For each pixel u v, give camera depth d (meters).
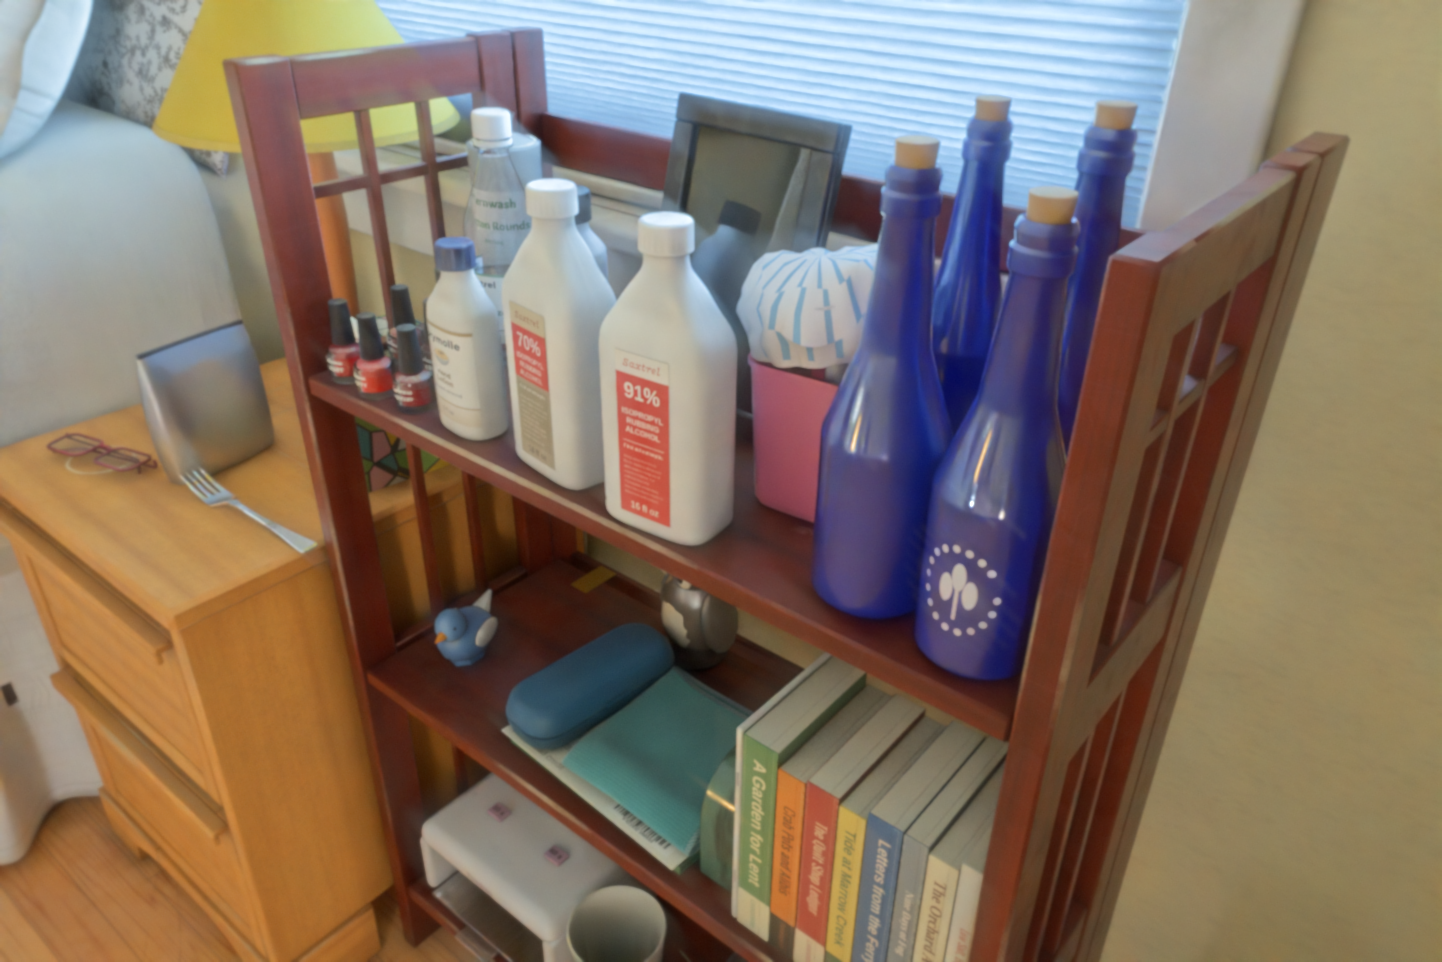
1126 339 0.408
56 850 1.346
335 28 0.963
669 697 0.953
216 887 1.165
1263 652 0.813
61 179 1.139
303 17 0.950
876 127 0.878
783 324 0.603
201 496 1.027
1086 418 0.431
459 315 0.722
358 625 0.998
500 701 0.983
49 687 1.316
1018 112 0.800
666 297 0.587
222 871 1.121
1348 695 0.784
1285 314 0.610
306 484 1.058
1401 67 0.623
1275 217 0.516
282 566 0.945
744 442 0.776
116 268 1.162
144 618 0.942
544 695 0.909
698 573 0.637
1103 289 0.408
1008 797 0.539
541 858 1.089
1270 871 0.883
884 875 0.653
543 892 1.054
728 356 0.607
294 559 0.952
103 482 1.056
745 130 0.730
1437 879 0.796
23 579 1.258
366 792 1.129
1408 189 0.643
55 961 1.213
